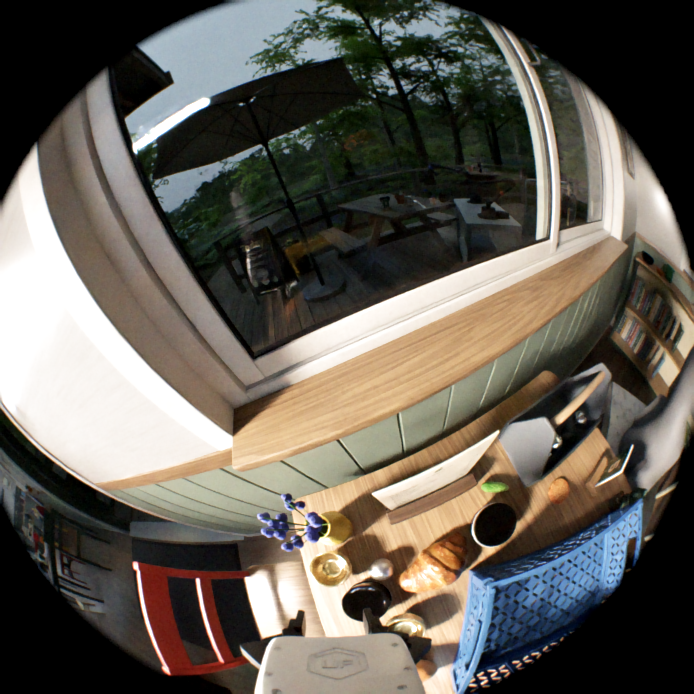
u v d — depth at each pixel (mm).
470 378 372
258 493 459
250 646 53
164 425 245
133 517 1092
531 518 216
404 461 398
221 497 441
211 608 264
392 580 239
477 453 213
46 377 124
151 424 238
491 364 368
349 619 194
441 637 116
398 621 160
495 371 394
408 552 271
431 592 200
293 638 66
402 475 379
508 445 315
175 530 1001
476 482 284
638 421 172
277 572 477
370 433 383
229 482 387
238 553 867
